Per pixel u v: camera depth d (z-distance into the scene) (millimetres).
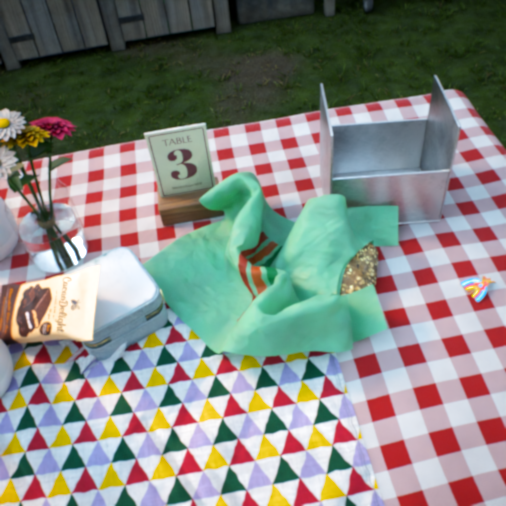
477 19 2628
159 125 2218
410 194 684
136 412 571
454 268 667
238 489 510
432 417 543
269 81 2375
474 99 2175
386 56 2445
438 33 2557
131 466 533
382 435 535
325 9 2733
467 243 692
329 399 565
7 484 527
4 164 567
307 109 2211
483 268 664
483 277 643
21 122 582
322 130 708
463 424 535
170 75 2478
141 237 745
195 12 2594
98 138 2177
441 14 2686
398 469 512
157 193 756
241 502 502
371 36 2580
